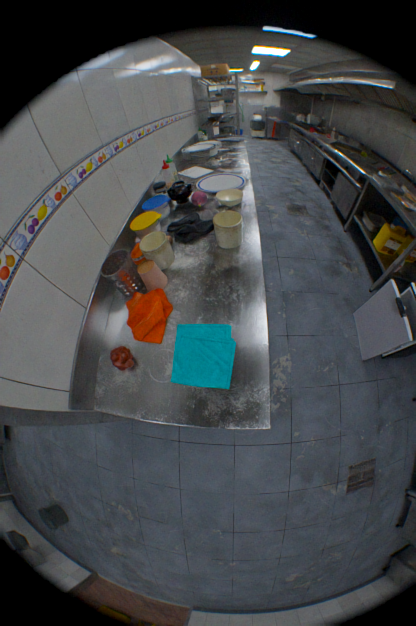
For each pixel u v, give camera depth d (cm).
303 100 215.5
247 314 51.0
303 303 149.2
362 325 130.2
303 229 181.9
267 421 41.3
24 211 15.6
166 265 57.0
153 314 49.0
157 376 46.1
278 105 255.1
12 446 96.7
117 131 31.7
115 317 52.9
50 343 31.0
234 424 41.4
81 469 103.2
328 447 109.3
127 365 44.9
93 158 29.3
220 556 76.5
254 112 293.2
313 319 143.9
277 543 80.5
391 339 94.5
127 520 87.9
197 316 51.4
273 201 203.4
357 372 127.0
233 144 112.7
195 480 105.8
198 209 69.6
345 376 126.7
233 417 42.0
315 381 127.2
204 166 90.4
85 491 94.6
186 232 60.7
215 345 47.9
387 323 98.7
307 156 216.6
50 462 100.6
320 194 214.2
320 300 149.7
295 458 108.8
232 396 43.8
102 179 38.0
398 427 106.4
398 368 124.4
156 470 108.2
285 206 198.9
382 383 121.7
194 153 88.1
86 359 42.3
